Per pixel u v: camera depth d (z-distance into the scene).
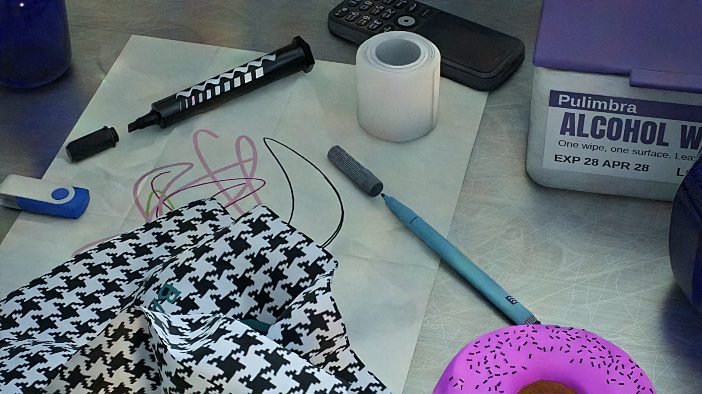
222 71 0.879
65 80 0.876
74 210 0.771
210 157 0.817
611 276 0.740
